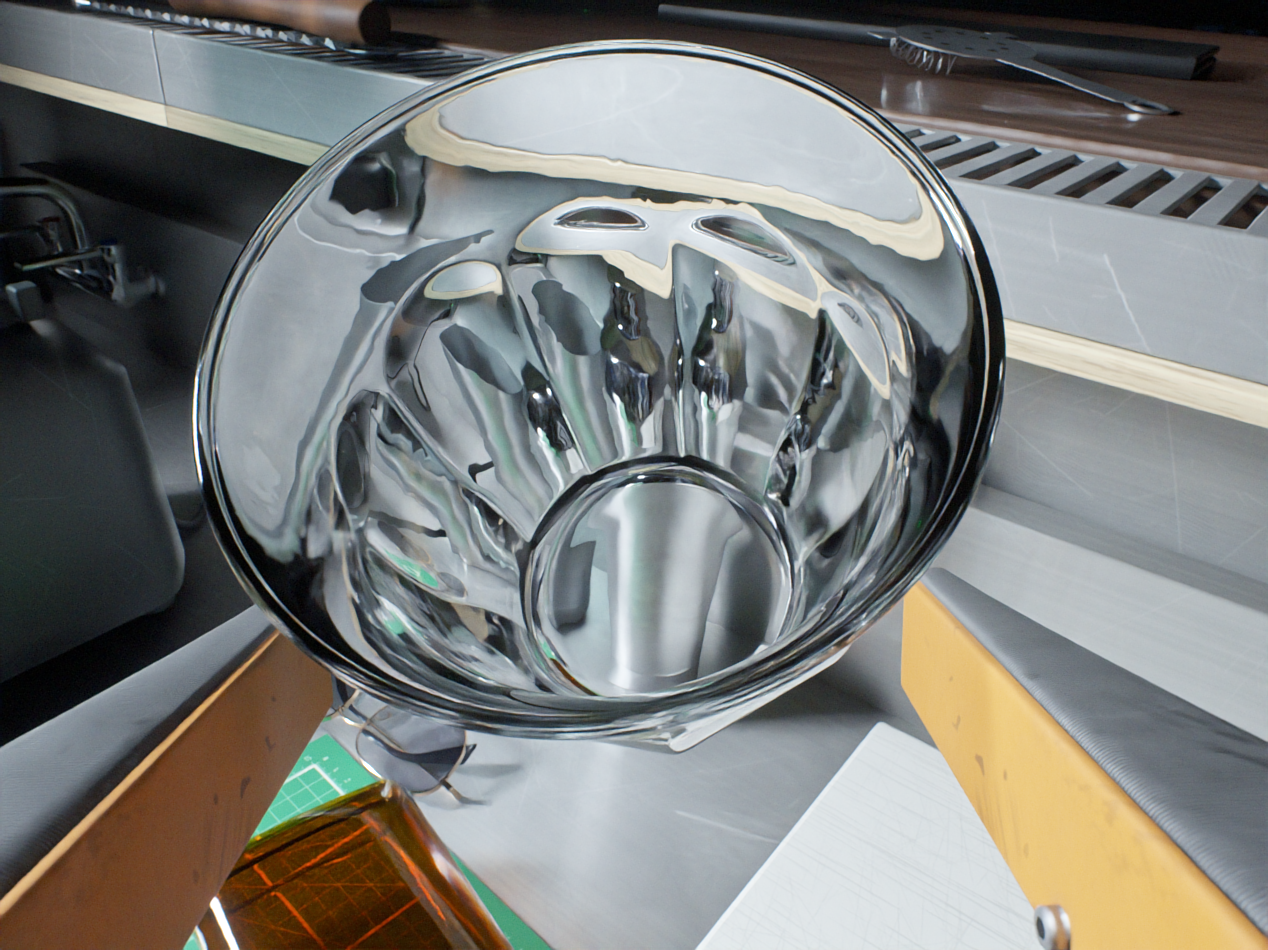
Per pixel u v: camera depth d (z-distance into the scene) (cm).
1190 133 41.0
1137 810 6.3
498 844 45.6
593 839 46.1
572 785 48.9
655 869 44.8
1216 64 67.6
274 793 9.6
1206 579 42.5
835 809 46.9
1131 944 6.3
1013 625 9.4
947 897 42.9
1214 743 7.0
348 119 47.1
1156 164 36.7
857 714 54.4
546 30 64.9
